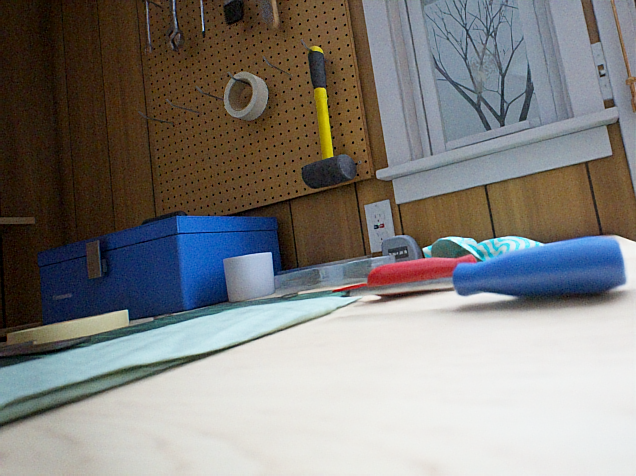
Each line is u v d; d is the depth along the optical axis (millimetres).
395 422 73
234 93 737
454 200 629
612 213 543
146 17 839
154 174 899
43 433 106
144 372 153
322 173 614
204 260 571
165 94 864
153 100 878
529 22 650
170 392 124
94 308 588
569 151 558
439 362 105
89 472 76
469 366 97
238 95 746
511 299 179
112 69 973
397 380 97
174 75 856
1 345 522
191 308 538
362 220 690
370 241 680
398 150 658
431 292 256
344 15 696
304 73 724
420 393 85
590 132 549
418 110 712
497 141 568
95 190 979
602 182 549
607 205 545
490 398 76
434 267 255
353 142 678
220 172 793
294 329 206
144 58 929
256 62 769
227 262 539
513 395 76
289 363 134
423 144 706
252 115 718
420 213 650
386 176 636
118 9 974
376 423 74
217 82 806
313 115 712
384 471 58
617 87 537
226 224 622
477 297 202
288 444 72
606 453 52
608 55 543
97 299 586
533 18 648
